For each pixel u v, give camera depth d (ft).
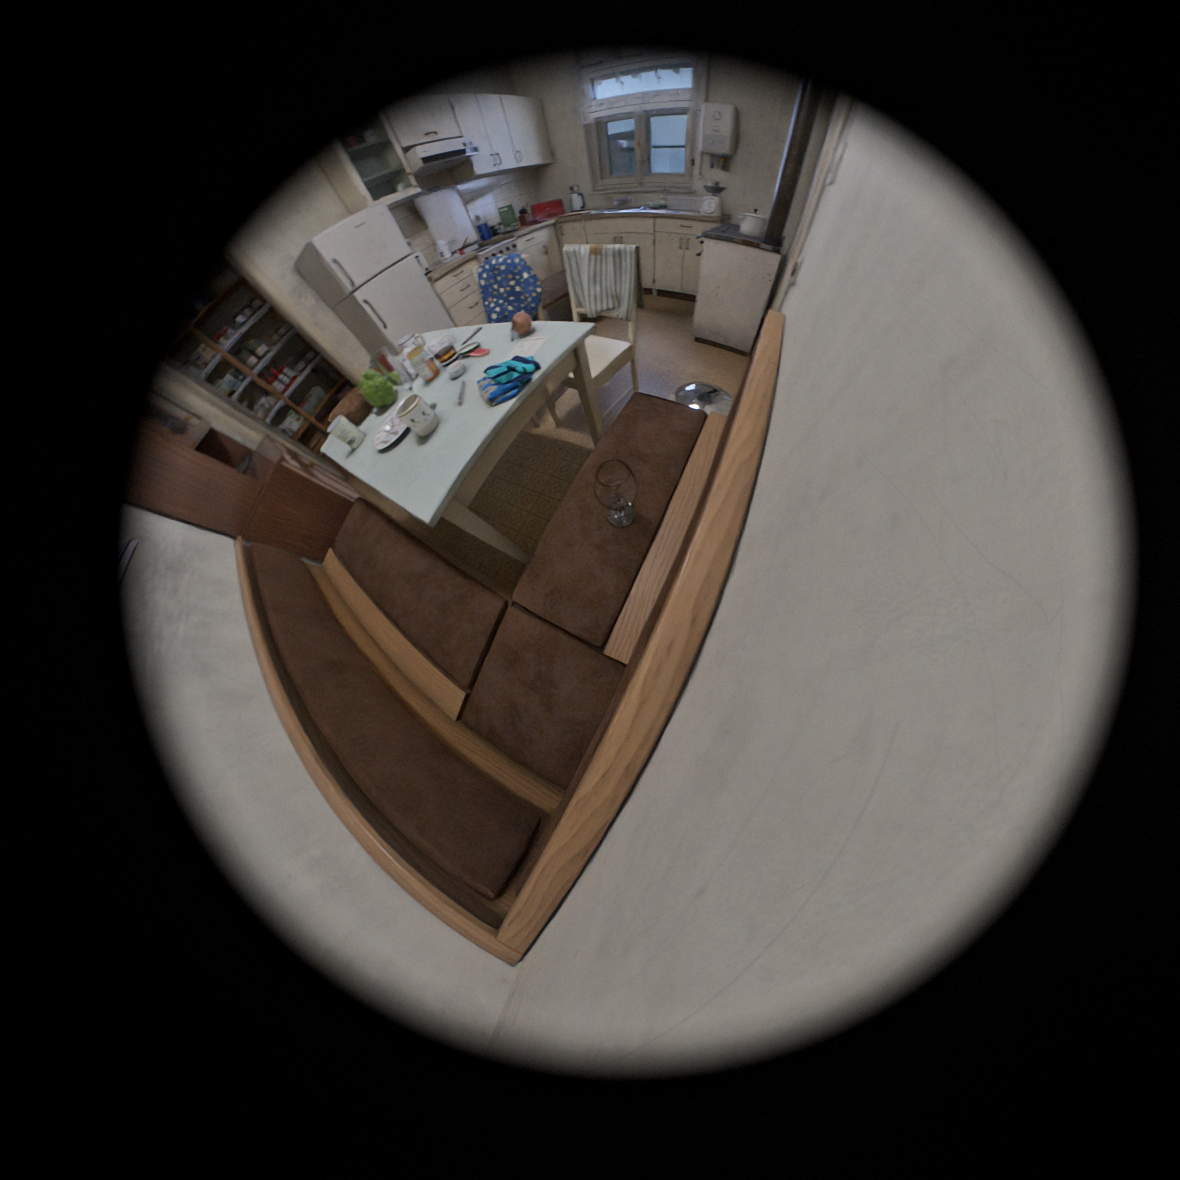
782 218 2.023
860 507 0.246
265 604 1.078
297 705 0.808
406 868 0.491
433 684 1.997
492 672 2.049
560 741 1.837
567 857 0.542
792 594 0.362
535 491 4.249
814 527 0.361
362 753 0.876
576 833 0.574
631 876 0.304
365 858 0.454
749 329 4.414
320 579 2.222
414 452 1.620
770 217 2.108
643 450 2.575
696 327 4.972
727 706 0.407
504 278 2.470
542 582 2.245
